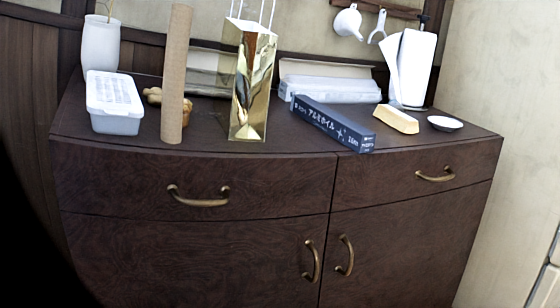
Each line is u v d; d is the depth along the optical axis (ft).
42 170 1.983
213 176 1.858
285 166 2.169
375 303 2.792
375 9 4.289
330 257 2.438
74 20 2.276
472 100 4.426
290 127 2.708
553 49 3.787
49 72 2.121
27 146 1.894
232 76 2.207
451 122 3.706
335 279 2.482
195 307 1.707
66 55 2.234
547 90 3.752
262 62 2.279
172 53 1.804
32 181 1.879
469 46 4.599
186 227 1.729
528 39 4.027
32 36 1.997
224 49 2.480
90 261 1.254
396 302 2.971
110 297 1.291
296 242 2.243
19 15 1.880
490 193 3.983
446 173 3.152
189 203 1.625
